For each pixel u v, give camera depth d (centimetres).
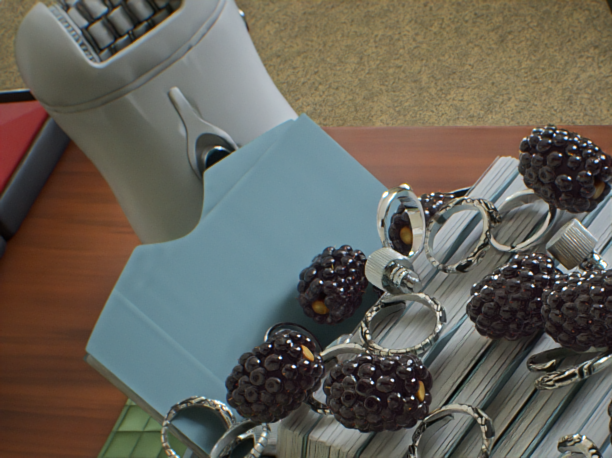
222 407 52.5
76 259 66.8
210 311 53.4
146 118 55.6
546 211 47.9
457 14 205.1
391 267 46.3
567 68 191.2
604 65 189.2
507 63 195.6
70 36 53.5
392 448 44.1
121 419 59.7
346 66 206.4
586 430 41.9
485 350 45.2
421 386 43.3
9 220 68.8
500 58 196.7
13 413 62.2
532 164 46.0
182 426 52.4
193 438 52.5
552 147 46.0
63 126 55.7
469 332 45.7
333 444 45.1
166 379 52.5
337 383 43.1
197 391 52.8
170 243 53.3
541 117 187.4
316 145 55.6
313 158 55.5
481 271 47.1
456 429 43.7
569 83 189.4
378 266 46.4
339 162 55.8
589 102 186.1
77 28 54.0
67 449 59.9
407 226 52.5
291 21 216.8
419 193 61.9
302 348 44.9
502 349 44.8
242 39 56.6
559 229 45.1
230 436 51.7
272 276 54.3
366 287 53.7
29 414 61.9
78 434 60.2
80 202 69.1
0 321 66.0
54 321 64.8
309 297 52.8
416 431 43.3
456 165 62.2
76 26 54.0
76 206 69.0
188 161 57.1
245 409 45.0
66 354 63.3
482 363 44.9
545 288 43.4
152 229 58.6
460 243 48.1
